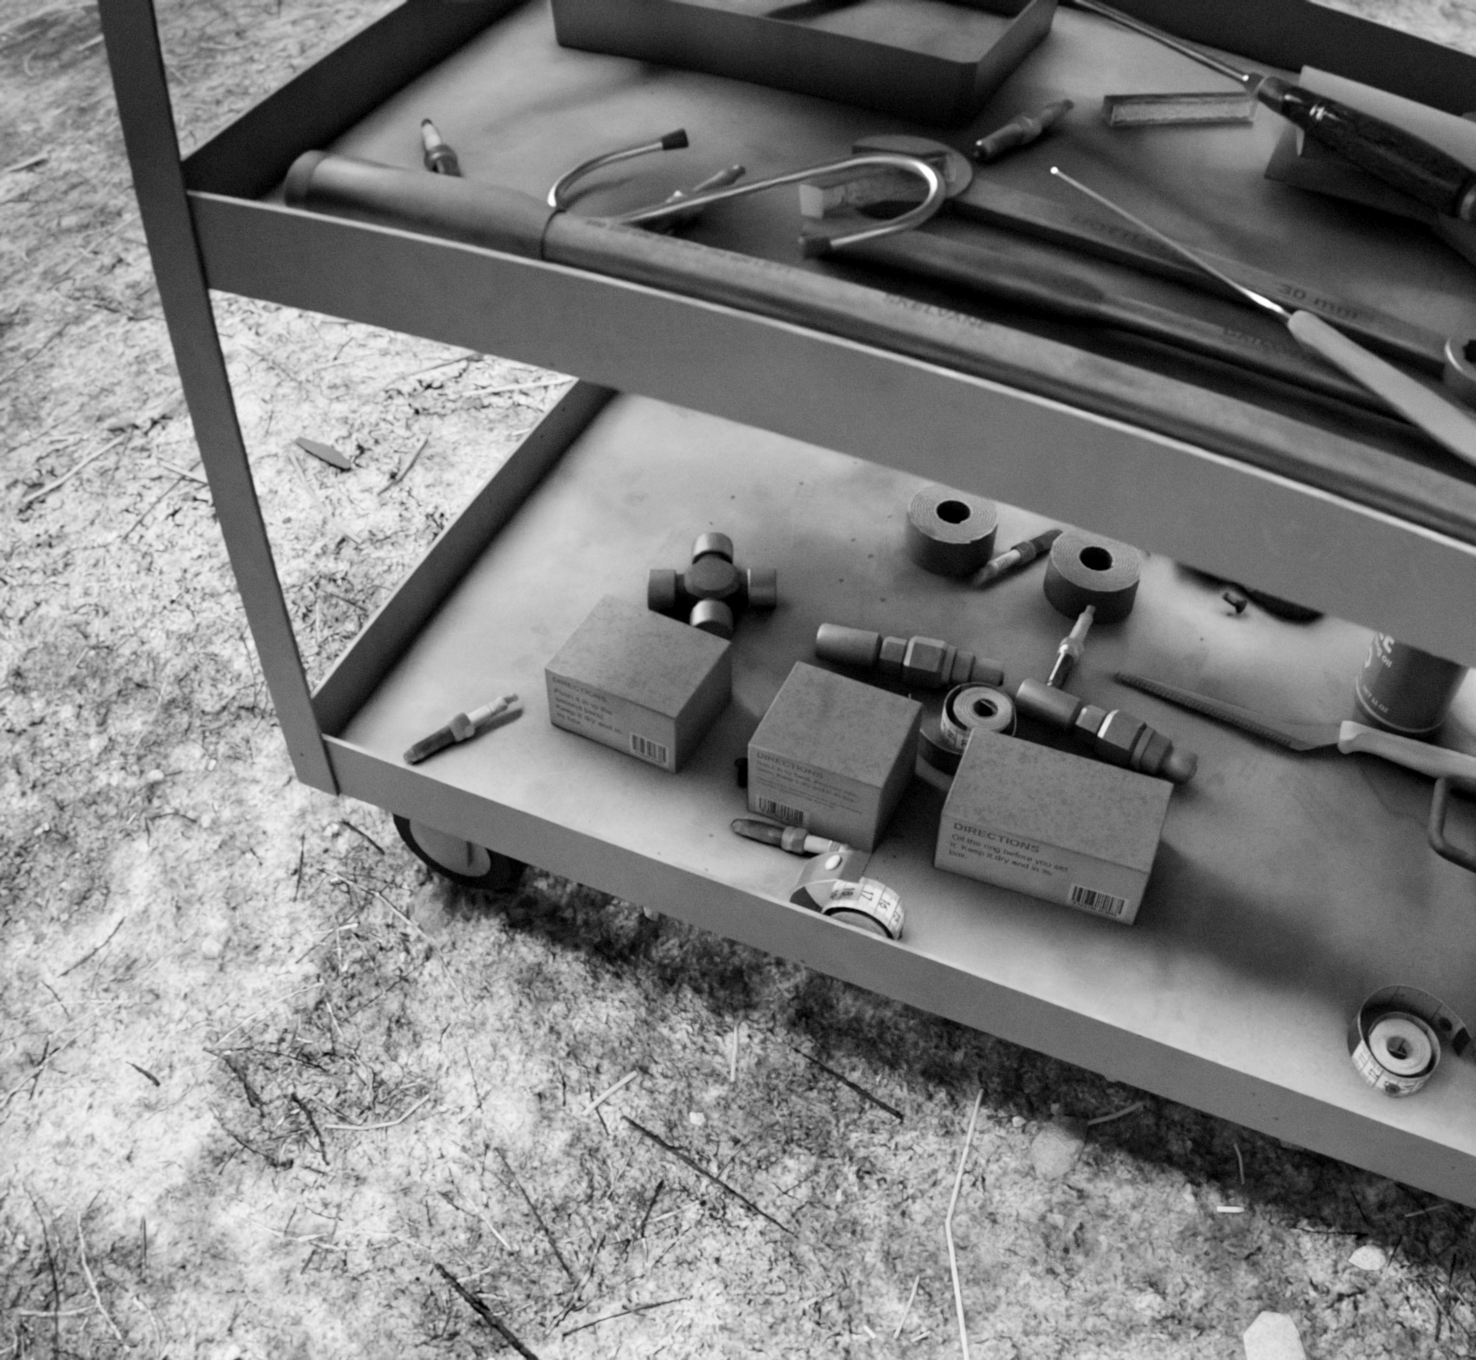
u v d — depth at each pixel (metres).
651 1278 0.897
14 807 1.005
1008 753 0.903
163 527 1.167
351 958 0.981
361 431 1.251
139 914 0.975
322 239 0.562
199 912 0.982
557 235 0.596
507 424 1.273
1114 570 1.025
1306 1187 0.984
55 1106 0.893
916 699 0.982
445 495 1.218
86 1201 0.865
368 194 0.598
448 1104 0.936
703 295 0.599
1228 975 0.901
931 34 0.776
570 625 0.980
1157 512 0.554
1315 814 0.975
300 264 0.575
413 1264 0.879
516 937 1.006
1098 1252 0.943
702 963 1.014
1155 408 0.580
